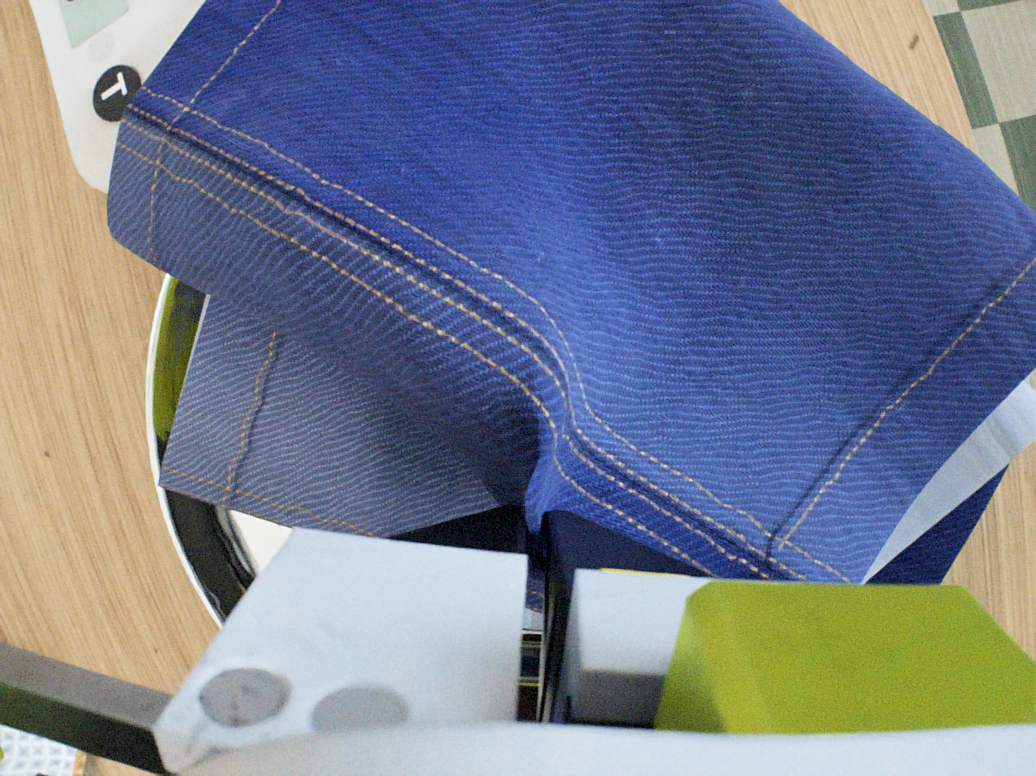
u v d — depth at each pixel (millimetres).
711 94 137
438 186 128
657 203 144
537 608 190
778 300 143
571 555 88
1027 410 138
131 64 158
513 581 54
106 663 206
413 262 117
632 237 144
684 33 135
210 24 141
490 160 136
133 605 201
